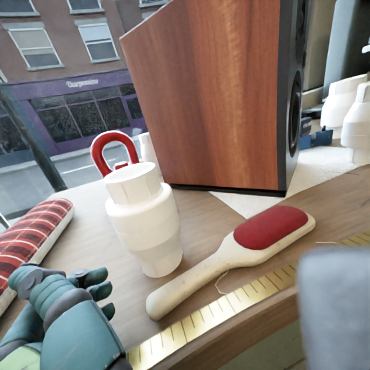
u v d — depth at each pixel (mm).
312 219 248
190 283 199
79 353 88
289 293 187
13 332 113
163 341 174
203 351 167
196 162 392
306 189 338
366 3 682
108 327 102
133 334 186
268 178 322
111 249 309
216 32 273
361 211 265
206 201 377
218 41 276
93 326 98
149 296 197
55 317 105
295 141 363
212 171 380
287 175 316
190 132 367
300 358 269
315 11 824
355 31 702
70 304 108
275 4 232
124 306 213
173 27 302
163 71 343
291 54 254
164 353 166
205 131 348
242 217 304
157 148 439
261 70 263
